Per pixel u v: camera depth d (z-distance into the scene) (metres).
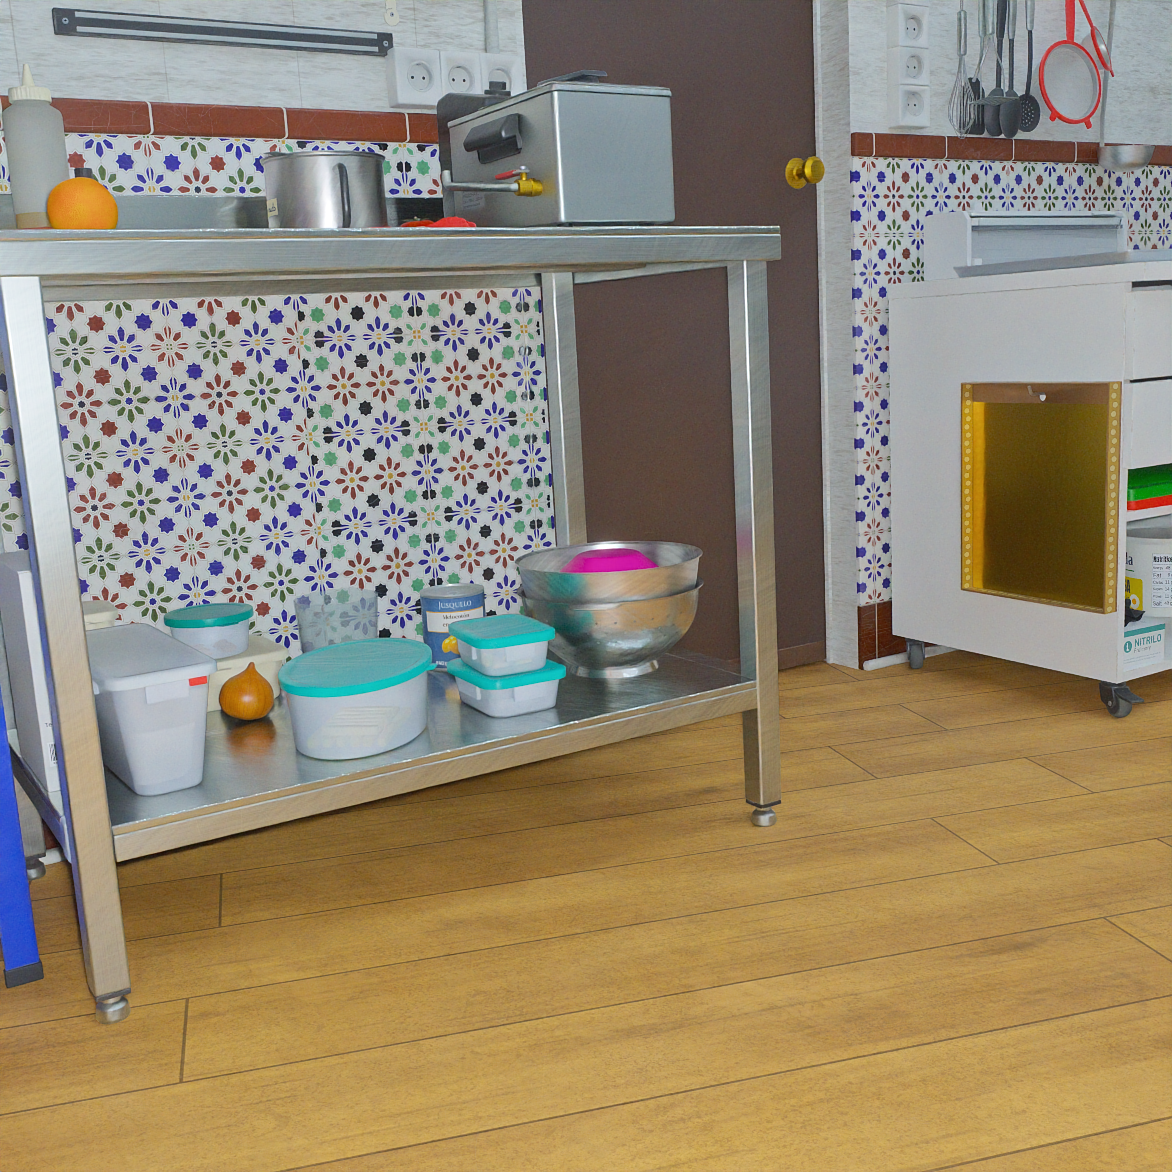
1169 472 2.488
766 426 1.843
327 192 1.852
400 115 2.098
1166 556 2.706
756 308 1.807
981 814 1.949
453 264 1.550
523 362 2.280
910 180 2.690
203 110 1.939
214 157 1.964
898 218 2.686
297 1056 1.383
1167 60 3.064
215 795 1.524
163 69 1.912
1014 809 1.962
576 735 1.744
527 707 1.787
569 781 2.195
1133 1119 1.197
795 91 2.633
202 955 1.629
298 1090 1.319
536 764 2.293
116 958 1.462
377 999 1.495
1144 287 2.827
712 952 1.563
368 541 2.173
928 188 2.718
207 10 1.934
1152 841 1.817
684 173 2.520
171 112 1.916
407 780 1.622
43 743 1.557
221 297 1.996
